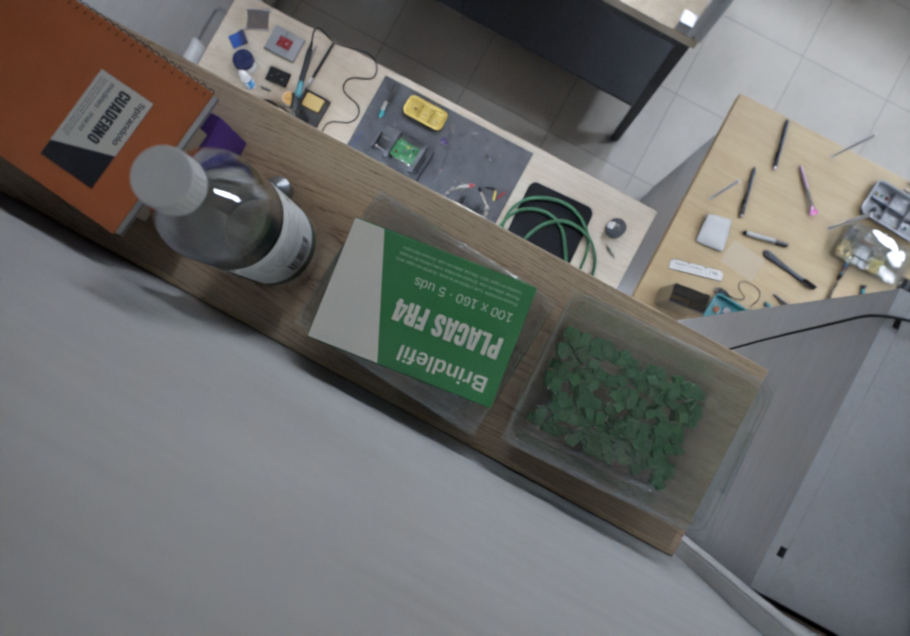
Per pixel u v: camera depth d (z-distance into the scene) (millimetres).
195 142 470
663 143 2146
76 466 147
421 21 2169
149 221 537
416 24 2168
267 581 142
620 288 1684
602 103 2154
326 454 271
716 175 1380
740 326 847
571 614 234
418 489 297
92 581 110
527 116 2151
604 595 287
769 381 695
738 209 1376
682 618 325
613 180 2140
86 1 1445
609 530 489
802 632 391
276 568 150
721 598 454
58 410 171
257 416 272
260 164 539
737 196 1378
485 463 488
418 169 1353
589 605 258
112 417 187
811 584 544
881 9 2170
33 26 442
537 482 525
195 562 134
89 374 212
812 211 1359
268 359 428
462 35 2166
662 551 523
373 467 292
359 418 394
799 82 2157
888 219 1373
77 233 540
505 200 1374
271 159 540
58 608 100
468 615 183
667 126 2149
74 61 440
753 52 2163
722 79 2158
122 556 122
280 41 1391
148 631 105
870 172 1380
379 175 539
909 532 547
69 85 440
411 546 214
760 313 808
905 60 2161
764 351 743
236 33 1396
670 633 283
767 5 2171
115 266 472
